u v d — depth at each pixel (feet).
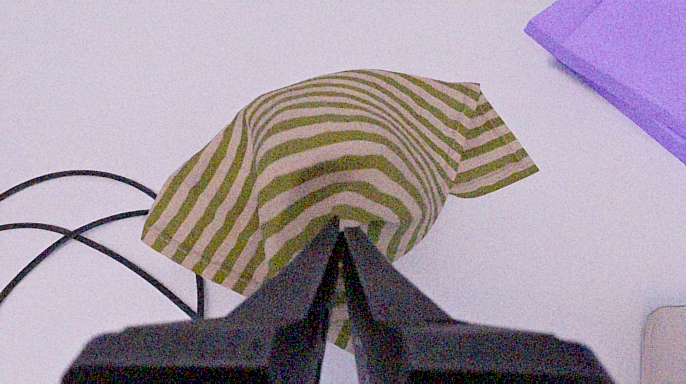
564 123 0.690
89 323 0.626
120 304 0.633
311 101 0.484
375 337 0.233
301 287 0.266
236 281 0.590
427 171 0.528
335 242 0.341
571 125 0.687
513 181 0.655
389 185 0.406
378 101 0.548
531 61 0.739
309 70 0.767
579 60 0.671
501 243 0.625
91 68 0.807
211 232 0.625
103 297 0.639
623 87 0.646
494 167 0.662
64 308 0.637
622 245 0.611
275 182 0.428
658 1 0.693
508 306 0.591
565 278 0.599
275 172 0.427
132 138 0.741
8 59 0.831
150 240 0.594
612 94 0.682
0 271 0.667
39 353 0.615
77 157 0.735
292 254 0.444
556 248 0.616
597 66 0.656
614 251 0.608
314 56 0.778
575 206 0.637
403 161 0.436
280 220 0.435
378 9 0.808
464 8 0.794
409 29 0.785
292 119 0.452
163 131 0.742
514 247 0.621
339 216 0.396
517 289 0.599
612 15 0.689
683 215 0.620
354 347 0.332
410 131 0.566
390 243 0.475
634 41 0.668
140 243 0.667
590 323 0.575
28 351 0.617
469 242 0.629
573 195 0.644
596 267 0.602
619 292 0.587
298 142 0.428
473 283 0.606
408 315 0.237
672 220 0.619
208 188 0.646
